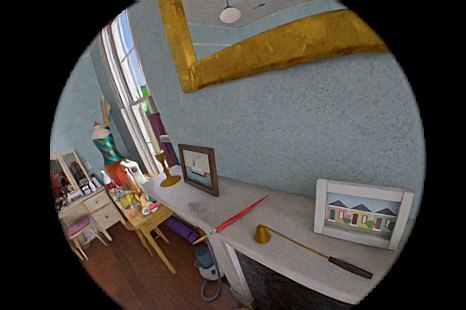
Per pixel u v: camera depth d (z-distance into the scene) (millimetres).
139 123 1895
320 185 280
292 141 369
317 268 247
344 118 282
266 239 317
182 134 654
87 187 1859
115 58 1618
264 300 960
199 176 544
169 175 649
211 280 1361
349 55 232
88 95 2063
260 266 744
